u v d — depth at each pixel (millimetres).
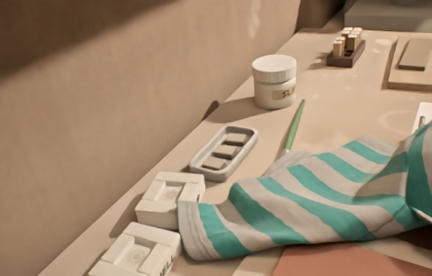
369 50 709
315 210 335
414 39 676
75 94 365
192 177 418
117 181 436
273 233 330
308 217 331
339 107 552
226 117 564
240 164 465
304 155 455
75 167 381
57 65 343
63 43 344
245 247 330
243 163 466
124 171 443
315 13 933
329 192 395
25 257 351
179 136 526
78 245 384
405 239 348
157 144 487
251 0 636
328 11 1022
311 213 334
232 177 445
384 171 365
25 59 316
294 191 394
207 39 543
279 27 759
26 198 340
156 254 335
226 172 433
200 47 531
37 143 340
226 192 425
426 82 560
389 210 318
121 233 391
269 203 361
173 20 470
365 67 652
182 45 495
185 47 501
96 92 386
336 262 308
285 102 561
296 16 827
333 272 300
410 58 614
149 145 473
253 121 546
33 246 356
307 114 546
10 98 311
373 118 519
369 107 543
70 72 356
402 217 317
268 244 323
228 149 473
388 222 317
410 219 317
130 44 415
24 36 312
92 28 368
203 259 343
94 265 361
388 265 301
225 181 441
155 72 458
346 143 471
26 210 343
